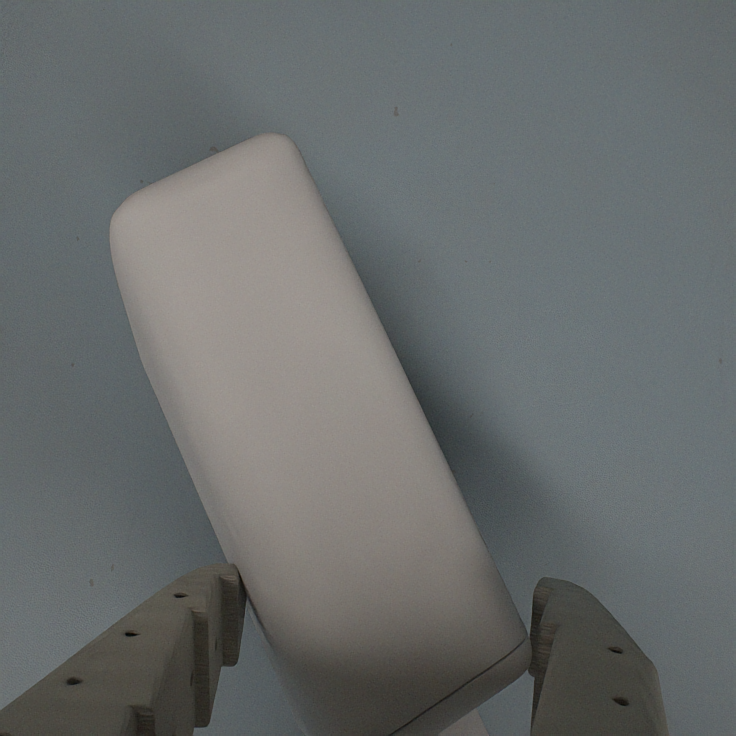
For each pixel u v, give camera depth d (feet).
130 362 0.542
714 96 0.647
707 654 0.558
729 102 0.648
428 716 0.321
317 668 0.325
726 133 0.642
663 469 0.579
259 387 0.335
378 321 0.362
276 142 0.363
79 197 0.559
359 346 0.347
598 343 0.592
